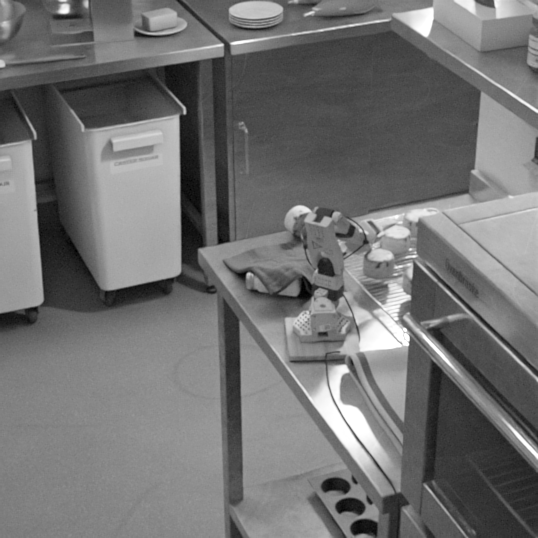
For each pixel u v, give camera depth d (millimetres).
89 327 4192
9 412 3794
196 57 3891
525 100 2277
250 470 3549
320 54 4108
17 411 3797
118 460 3593
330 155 4304
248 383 3909
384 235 2722
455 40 2544
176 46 3893
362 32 4069
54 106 4227
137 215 4086
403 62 4267
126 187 4020
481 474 1940
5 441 3673
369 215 2929
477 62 2440
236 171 4194
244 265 2722
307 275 2631
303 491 3134
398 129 4387
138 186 4035
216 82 4110
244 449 3630
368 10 4120
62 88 4143
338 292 2480
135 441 3667
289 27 4030
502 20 2468
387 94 4303
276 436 3680
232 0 4264
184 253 4612
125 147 3914
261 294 2633
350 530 2966
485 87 2385
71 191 4282
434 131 4448
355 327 2500
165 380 3927
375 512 3017
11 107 4080
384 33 4187
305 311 2520
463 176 4589
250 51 3950
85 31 4000
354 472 2178
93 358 4035
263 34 3977
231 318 2841
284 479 3174
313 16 4117
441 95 4388
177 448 3637
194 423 3738
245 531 3014
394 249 2720
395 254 2725
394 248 2718
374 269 2627
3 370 3983
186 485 3497
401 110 4355
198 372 3963
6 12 3991
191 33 3991
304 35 3995
